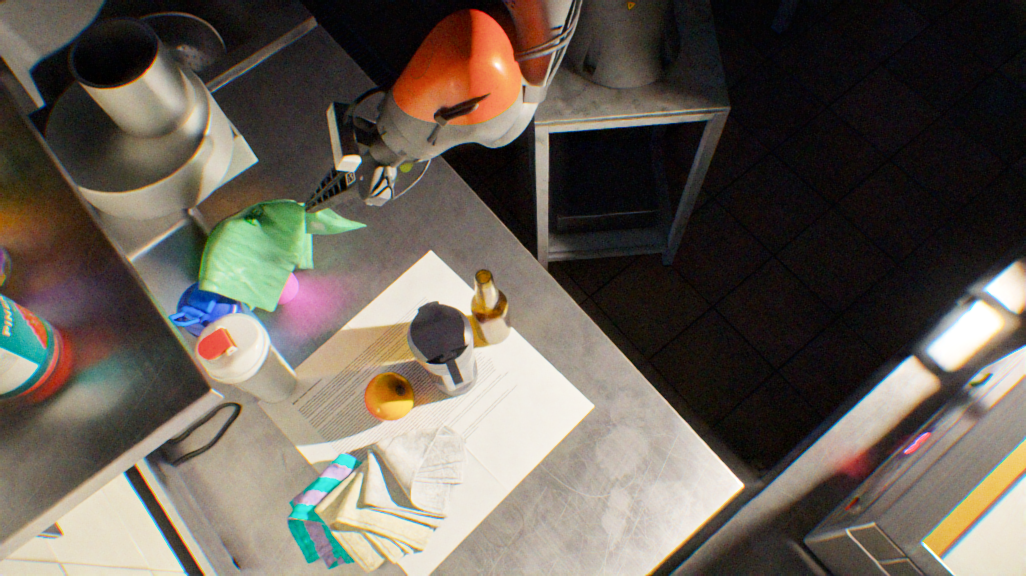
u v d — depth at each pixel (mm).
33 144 817
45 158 811
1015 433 955
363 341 1338
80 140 1135
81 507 970
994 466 941
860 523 969
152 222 1170
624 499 1230
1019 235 2354
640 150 2212
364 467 1222
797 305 2293
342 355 1330
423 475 1236
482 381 1306
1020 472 973
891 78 2572
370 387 1236
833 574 1155
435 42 909
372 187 1036
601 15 1492
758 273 2334
